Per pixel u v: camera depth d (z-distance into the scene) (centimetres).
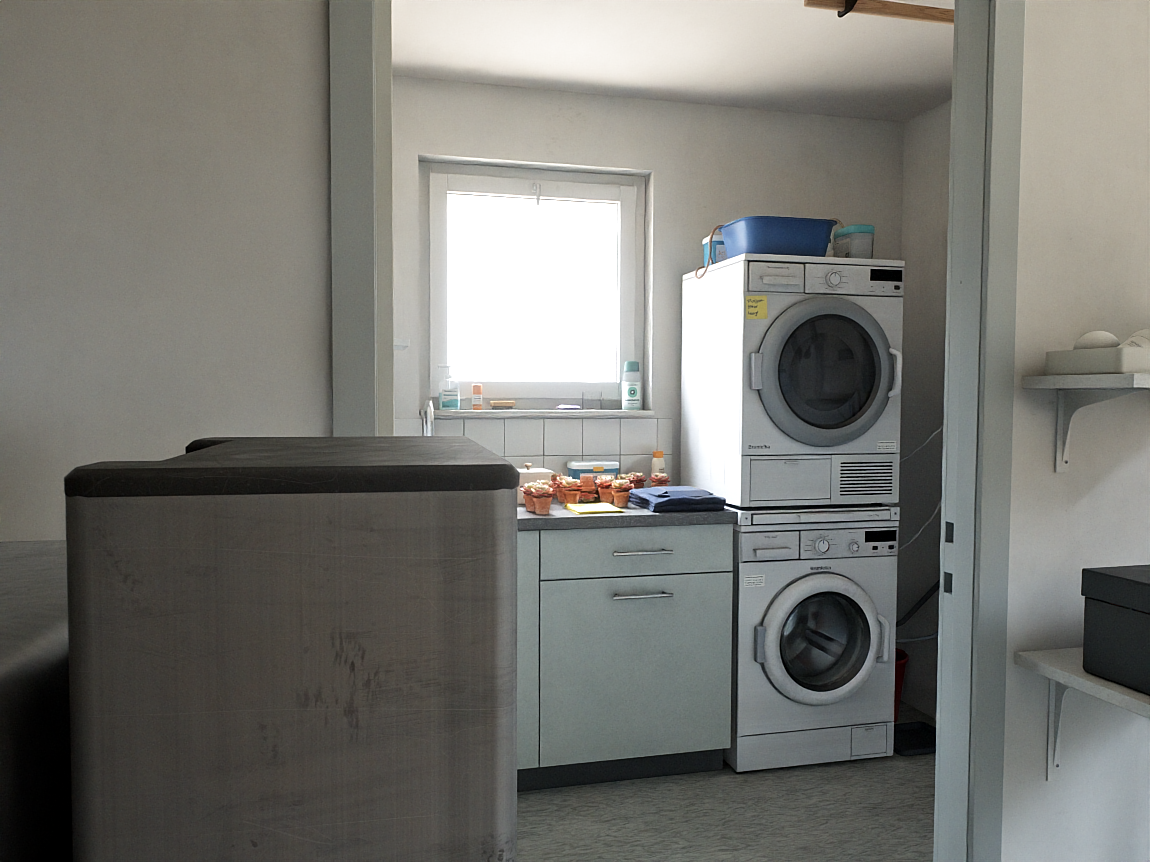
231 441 27.1
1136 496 135.2
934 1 254.2
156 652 17.3
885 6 201.3
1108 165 131.1
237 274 102.0
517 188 334.3
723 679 291.6
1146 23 131.6
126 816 17.4
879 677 306.8
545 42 284.4
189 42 99.6
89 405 98.8
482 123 323.0
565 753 279.3
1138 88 131.8
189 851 17.6
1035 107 127.5
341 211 103.4
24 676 19.9
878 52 291.8
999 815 130.3
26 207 96.4
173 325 100.6
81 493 16.9
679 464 348.3
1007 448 127.7
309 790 18.1
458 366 334.7
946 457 135.0
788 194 354.4
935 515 347.9
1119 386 112.8
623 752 284.1
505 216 336.5
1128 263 132.8
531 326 341.0
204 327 101.4
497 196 335.1
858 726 305.8
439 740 18.5
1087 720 134.9
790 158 353.8
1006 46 124.5
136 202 99.0
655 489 298.0
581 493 310.5
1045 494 131.1
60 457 98.4
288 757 17.9
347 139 103.2
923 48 288.4
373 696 18.2
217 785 17.7
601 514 279.5
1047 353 125.9
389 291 117.1
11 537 97.5
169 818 17.5
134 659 17.3
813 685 297.8
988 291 125.6
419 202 327.5
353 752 18.2
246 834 17.9
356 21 102.8
